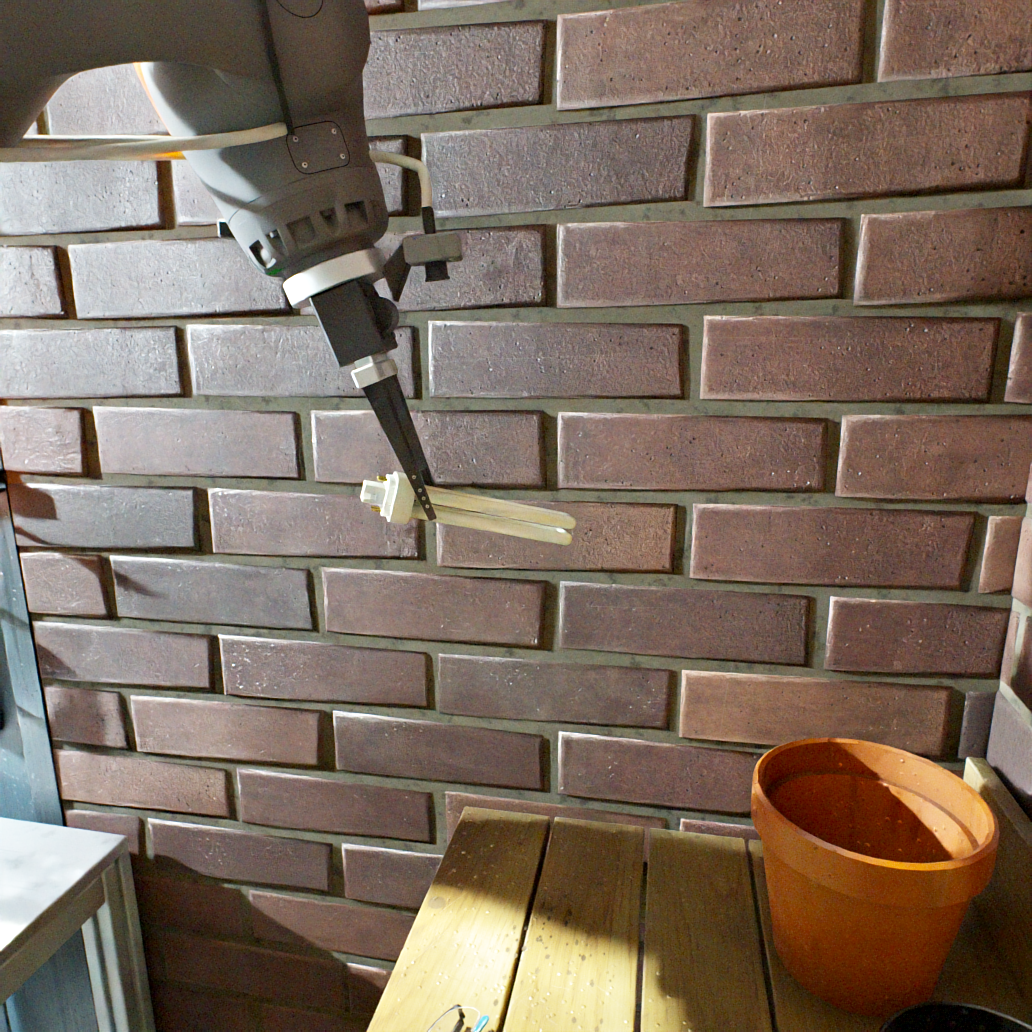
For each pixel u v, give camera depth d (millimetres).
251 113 430
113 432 722
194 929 852
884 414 584
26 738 844
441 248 490
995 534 587
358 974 816
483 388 641
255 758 777
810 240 565
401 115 604
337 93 432
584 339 615
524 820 697
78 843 812
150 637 767
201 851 820
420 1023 492
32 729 840
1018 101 519
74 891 752
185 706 779
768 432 602
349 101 459
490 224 610
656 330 603
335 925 809
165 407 707
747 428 605
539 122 585
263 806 790
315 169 452
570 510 650
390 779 753
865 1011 493
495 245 612
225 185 460
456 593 689
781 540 620
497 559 674
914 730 634
